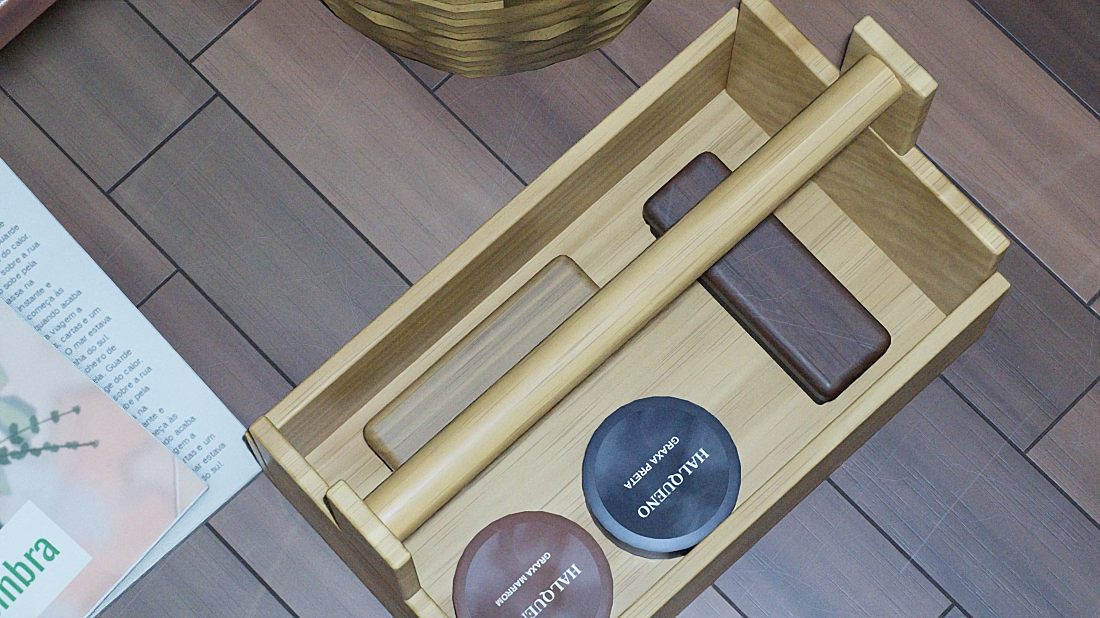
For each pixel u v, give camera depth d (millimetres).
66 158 1259
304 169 1257
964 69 1269
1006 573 1208
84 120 1264
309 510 1148
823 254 1237
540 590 1173
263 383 1231
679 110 1223
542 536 1179
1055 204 1252
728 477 1185
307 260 1246
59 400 1216
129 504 1204
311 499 1092
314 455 1213
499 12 1139
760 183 1050
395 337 1164
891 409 1189
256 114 1264
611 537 1189
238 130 1262
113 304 1233
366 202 1253
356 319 1239
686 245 1044
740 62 1206
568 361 1032
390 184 1255
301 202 1253
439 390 1182
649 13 1276
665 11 1277
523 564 1176
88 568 1197
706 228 1045
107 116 1264
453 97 1266
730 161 1248
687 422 1192
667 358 1224
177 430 1218
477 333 1189
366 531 1011
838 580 1207
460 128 1262
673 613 1180
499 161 1258
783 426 1216
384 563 1021
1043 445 1223
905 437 1224
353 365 1148
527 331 1189
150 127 1263
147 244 1248
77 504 1204
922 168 1125
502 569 1175
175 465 1209
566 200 1198
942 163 1257
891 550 1211
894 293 1232
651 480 1185
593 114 1264
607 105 1265
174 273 1245
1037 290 1241
